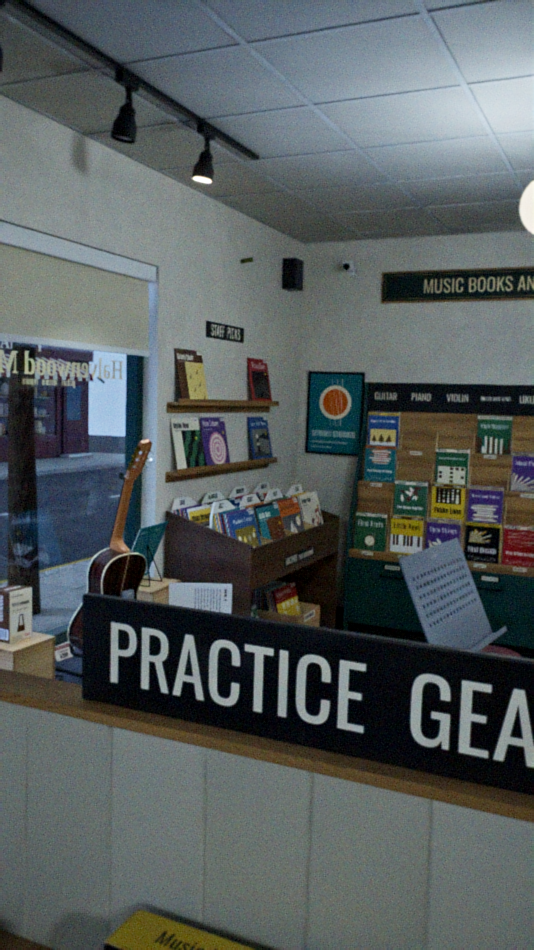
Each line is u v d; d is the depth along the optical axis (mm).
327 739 789
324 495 6428
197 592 4121
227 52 2896
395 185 4597
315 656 788
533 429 5635
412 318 6039
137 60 2987
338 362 6302
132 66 3044
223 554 4571
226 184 4682
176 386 4761
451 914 736
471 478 5758
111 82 3193
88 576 3572
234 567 4548
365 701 770
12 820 948
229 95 3306
